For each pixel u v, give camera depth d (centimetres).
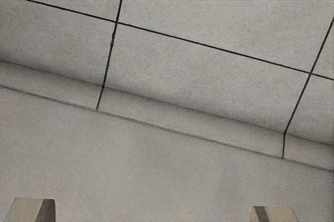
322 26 165.4
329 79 174.5
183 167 175.9
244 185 175.9
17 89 180.5
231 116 186.2
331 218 174.5
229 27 169.2
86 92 183.5
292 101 180.4
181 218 167.0
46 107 179.4
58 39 178.3
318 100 179.0
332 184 180.9
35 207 14.2
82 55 180.5
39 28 177.0
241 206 172.0
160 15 169.8
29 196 163.2
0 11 175.3
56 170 168.7
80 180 168.3
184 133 182.0
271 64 174.2
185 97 184.4
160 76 181.3
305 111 181.8
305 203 175.8
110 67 181.6
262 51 172.2
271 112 183.6
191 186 172.9
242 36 170.3
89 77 184.6
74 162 171.0
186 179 173.9
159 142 179.2
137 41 175.5
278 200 175.0
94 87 184.9
